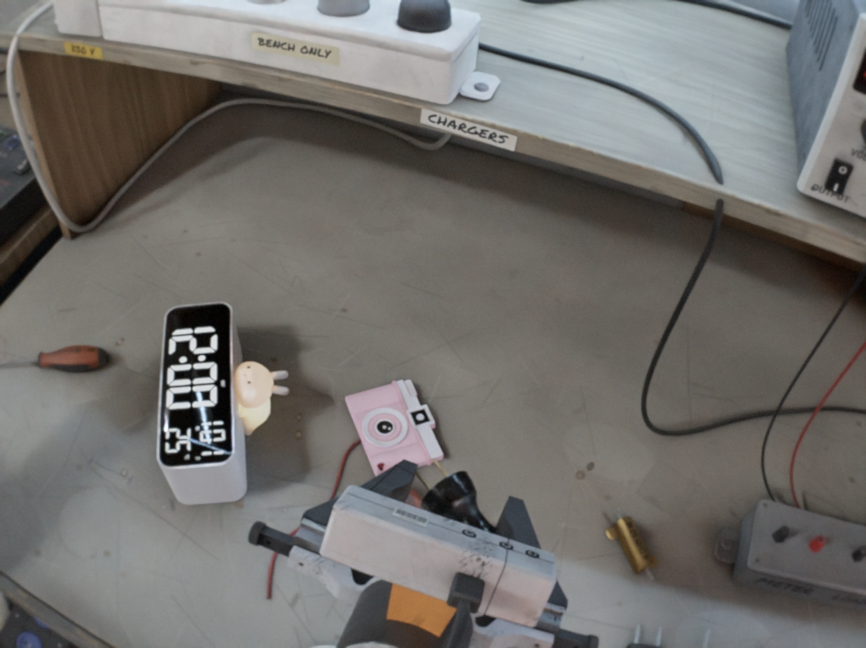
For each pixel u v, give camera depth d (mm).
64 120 738
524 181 942
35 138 710
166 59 555
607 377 737
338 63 514
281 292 788
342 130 995
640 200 933
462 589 257
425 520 285
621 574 594
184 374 627
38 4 631
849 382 748
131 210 865
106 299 765
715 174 476
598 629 559
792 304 825
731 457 678
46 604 533
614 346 765
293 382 710
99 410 669
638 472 664
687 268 853
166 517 602
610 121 513
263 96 1047
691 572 595
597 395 721
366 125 1006
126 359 713
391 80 511
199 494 601
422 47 483
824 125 427
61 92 716
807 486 656
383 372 725
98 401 676
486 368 736
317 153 957
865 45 372
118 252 815
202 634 534
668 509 638
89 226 825
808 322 807
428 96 510
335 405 696
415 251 842
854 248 454
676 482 658
